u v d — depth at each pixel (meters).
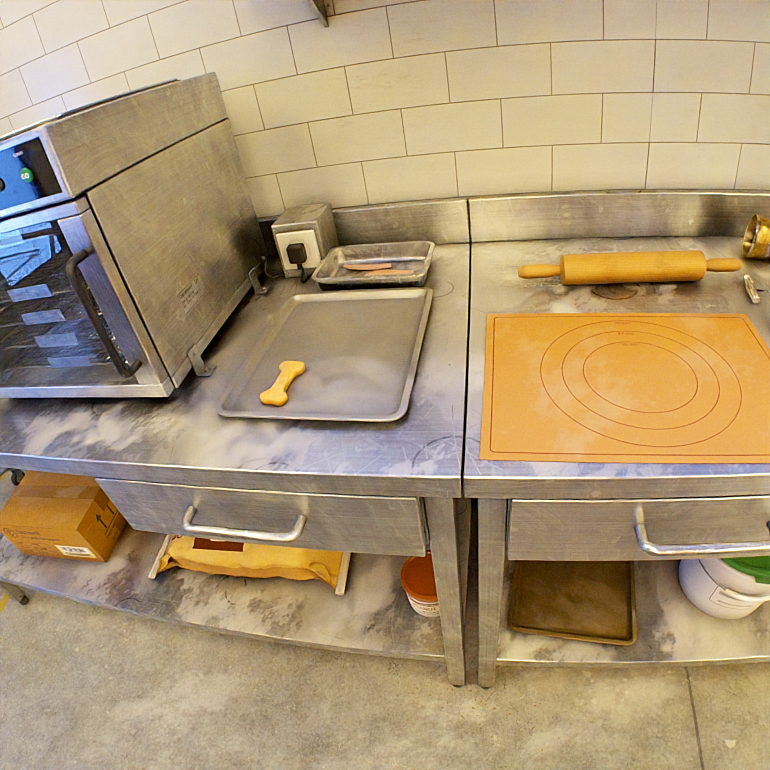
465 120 0.919
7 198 0.549
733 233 0.922
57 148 0.507
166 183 0.723
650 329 0.717
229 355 0.854
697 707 0.975
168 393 0.741
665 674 1.058
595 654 0.947
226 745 1.099
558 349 0.715
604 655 0.941
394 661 1.230
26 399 0.863
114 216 0.613
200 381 0.805
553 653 0.969
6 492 1.992
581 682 1.095
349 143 0.989
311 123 0.973
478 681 1.085
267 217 1.131
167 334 0.737
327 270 1.015
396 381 0.714
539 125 0.898
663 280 0.808
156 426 0.728
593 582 1.075
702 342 0.671
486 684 1.092
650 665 0.916
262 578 1.241
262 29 0.860
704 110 0.805
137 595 1.242
